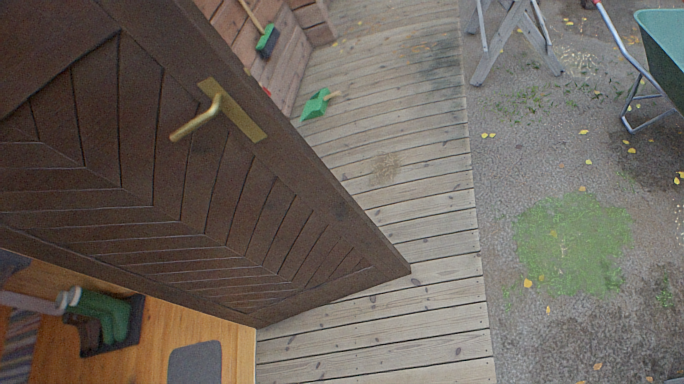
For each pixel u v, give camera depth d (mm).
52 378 1291
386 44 1809
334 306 1378
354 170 1543
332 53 1816
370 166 1545
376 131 1603
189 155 478
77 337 1359
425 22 1860
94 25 210
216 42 332
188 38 296
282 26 1462
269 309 1217
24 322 1387
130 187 455
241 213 698
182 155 468
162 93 346
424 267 1412
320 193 757
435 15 1881
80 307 1079
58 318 1394
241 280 962
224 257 817
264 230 798
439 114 1618
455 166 1531
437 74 1702
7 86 193
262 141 537
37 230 389
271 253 906
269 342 1344
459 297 1381
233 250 809
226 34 1041
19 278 907
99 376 1299
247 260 882
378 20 1897
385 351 1333
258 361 1324
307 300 1277
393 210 1480
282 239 870
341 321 1363
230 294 1007
